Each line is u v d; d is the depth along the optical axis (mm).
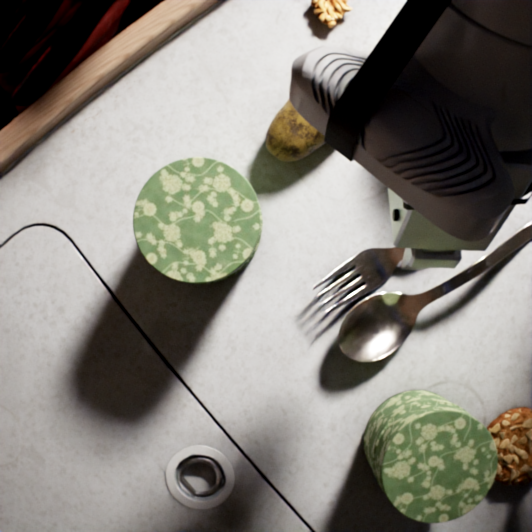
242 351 470
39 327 467
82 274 468
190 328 469
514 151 247
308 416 471
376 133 205
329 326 471
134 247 469
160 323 469
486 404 474
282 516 470
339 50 219
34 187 467
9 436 466
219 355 470
